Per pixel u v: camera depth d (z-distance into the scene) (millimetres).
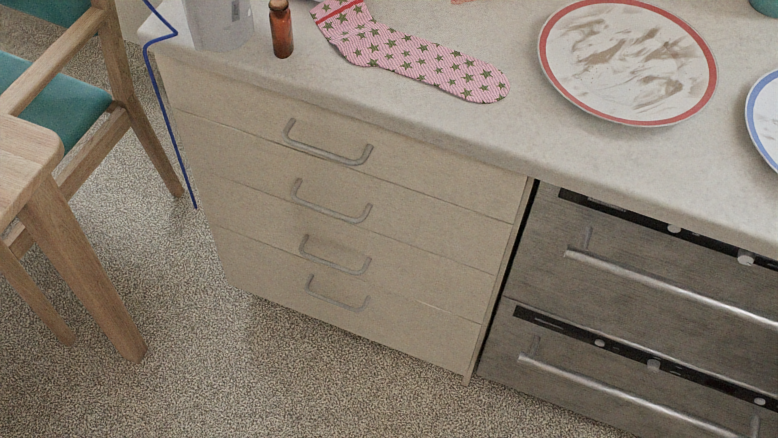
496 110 997
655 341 1240
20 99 1290
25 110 1545
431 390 1717
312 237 1389
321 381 1720
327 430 1657
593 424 1684
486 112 994
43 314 1593
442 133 977
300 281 1566
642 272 1020
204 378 1714
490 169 1028
